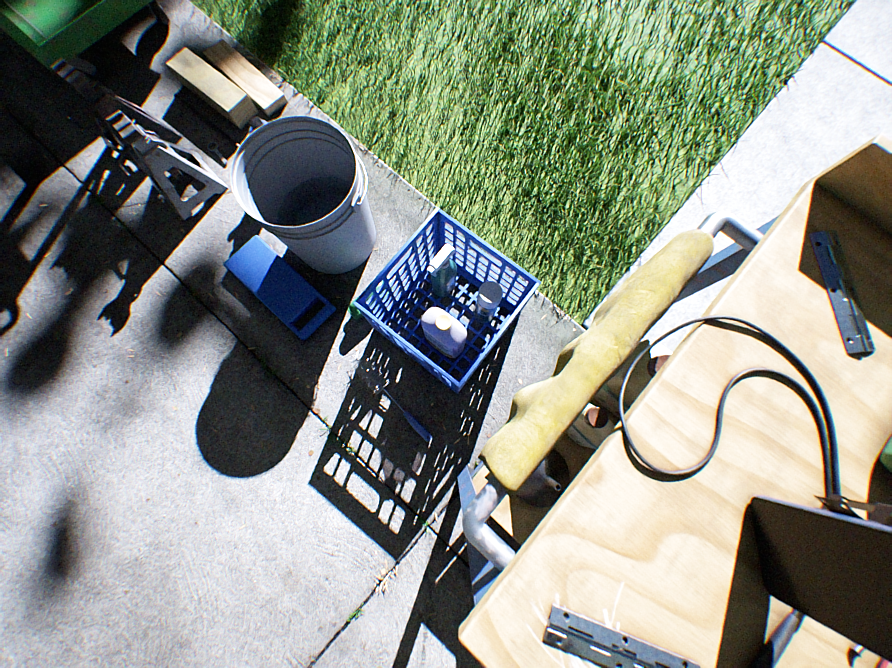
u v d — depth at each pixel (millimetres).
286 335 1239
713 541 332
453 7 1542
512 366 1225
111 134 1367
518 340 1244
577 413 404
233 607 1070
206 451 1158
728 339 371
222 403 1190
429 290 1270
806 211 402
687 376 363
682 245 446
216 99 1326
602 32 1466
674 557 329
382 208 1340
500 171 1354
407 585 1086
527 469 385
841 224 399
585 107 1418
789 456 348
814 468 346
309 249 1070
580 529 333
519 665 310
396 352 1231
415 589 1084
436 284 1150
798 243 394
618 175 1382
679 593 323
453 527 1120
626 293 455
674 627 318
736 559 329
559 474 897
